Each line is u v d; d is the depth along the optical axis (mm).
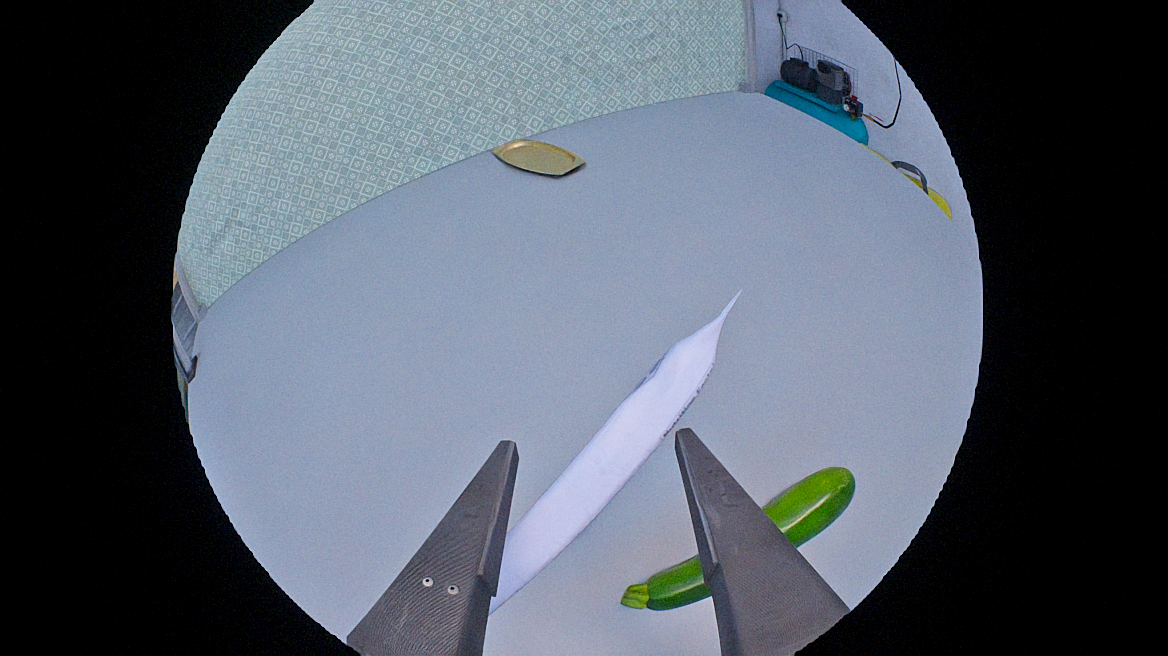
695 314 418
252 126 465
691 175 616
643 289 453
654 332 409
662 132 748
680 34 761
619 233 529
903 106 1317
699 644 196
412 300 495
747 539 71
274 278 611
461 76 652
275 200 607
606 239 523
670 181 608
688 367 101
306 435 366
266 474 326
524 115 770
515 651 209
